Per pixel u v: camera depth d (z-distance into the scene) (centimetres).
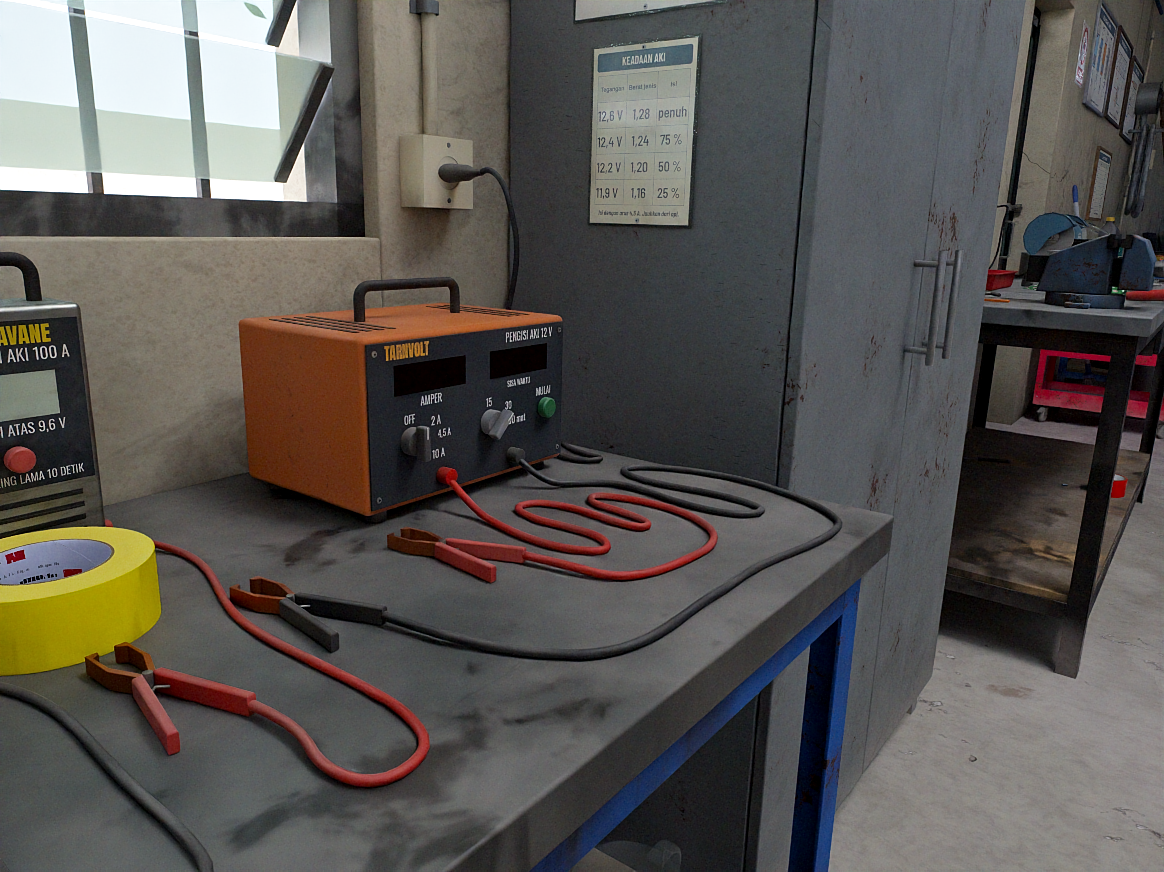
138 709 48.6
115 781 42.4
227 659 54.2
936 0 114.3
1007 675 203.5
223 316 89.6
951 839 148.2
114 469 83.2
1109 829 151.7
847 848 145.3
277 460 83.6
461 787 42.7
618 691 51.8
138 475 85.2
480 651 56.1
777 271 97.5
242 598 61.1
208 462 91.0
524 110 115.1
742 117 96.8
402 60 102.5
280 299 94.7
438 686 51.8
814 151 92.7
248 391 84.5
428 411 80.1
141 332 83.1
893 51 104.8
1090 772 167.7
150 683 49.8
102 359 80.6
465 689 51.6
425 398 79.4
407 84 103.7
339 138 100.8
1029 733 180.2
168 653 54.8
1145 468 318.0
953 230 139.8
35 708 48.4
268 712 47.0
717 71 97.6
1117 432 188.4
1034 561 221.2
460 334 81.7
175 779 42.7
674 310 106.6
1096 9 463.5
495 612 61.7
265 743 45.8
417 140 102.2
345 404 75.5
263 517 79.6
